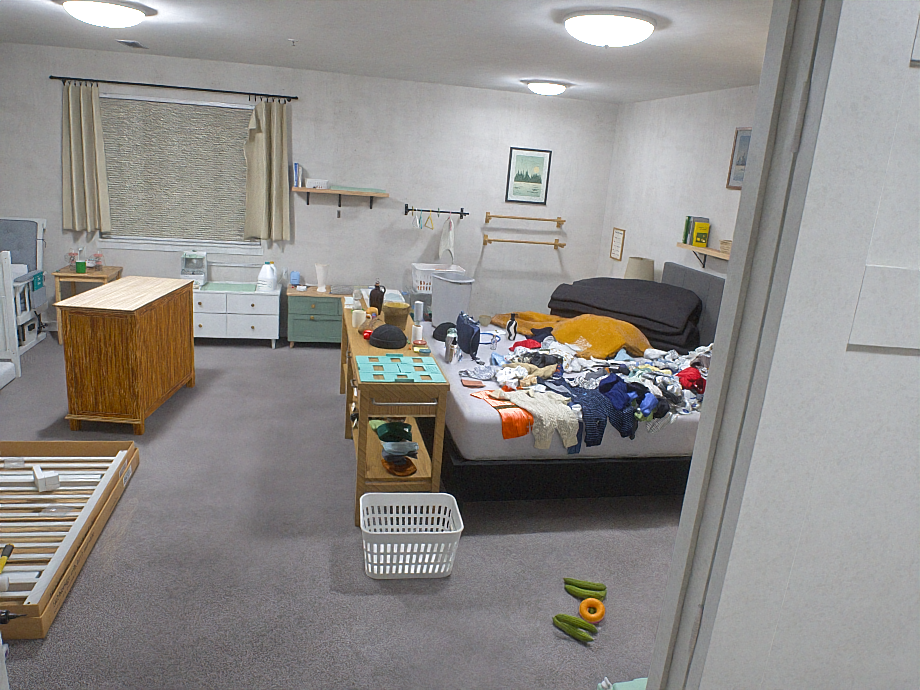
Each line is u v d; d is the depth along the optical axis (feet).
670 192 18.050
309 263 20.565
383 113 19.818
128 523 10.082
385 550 9.156
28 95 17.701
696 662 3.462
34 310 17.644
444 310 15.379
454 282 15.034
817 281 2.860
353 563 9.630
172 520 10.284
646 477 11.211
